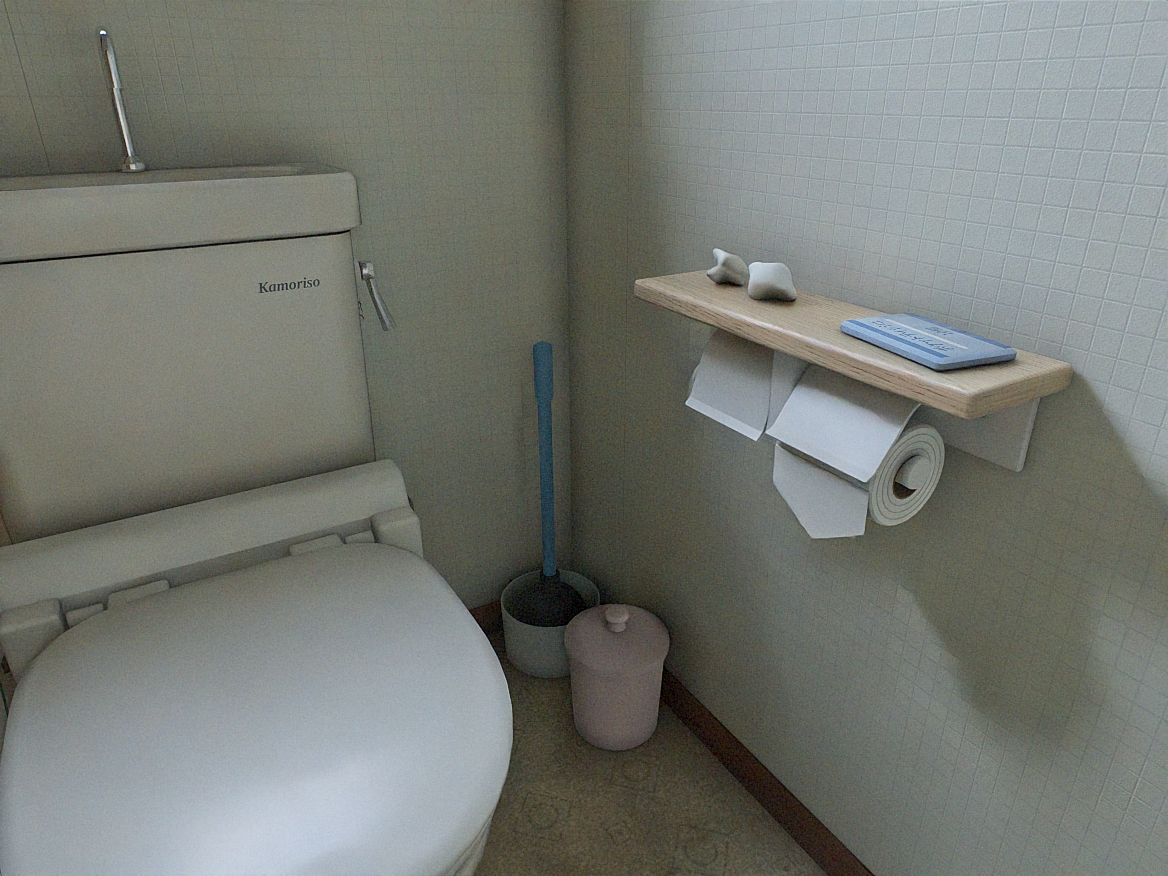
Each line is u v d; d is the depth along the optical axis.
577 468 1.365
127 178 0.855
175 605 0.746
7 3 0.797
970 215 0.635
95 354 0.772
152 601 0.754
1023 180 0.592
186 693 0.635
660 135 0.964
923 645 0.773
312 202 0.815
